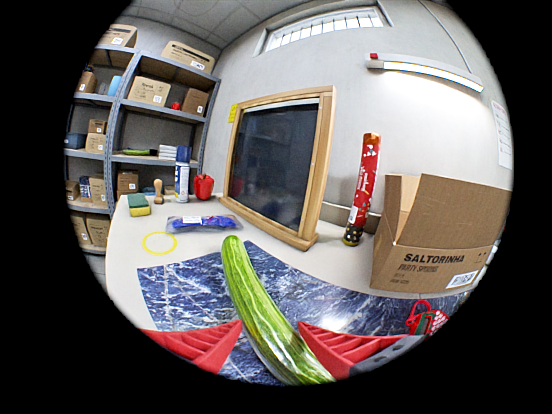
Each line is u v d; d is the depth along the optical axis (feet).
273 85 2.205
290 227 1.098
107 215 1.100
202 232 0.826
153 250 0.412
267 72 2.343
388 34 1.057
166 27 1.799
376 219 1.162
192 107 3.232
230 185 1.593
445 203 0.297
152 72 2.248
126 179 1.726
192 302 0.251
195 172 3.989
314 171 0.946
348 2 1.392
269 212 1.237
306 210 0.952
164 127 3.360
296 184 1.100
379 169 1.254
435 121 0.865
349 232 0.988
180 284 0.313
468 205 0.199
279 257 0.769
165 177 3.607
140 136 2.624
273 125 1.286
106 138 1.036
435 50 0.636
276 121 1.270
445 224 0.287
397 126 1.151
